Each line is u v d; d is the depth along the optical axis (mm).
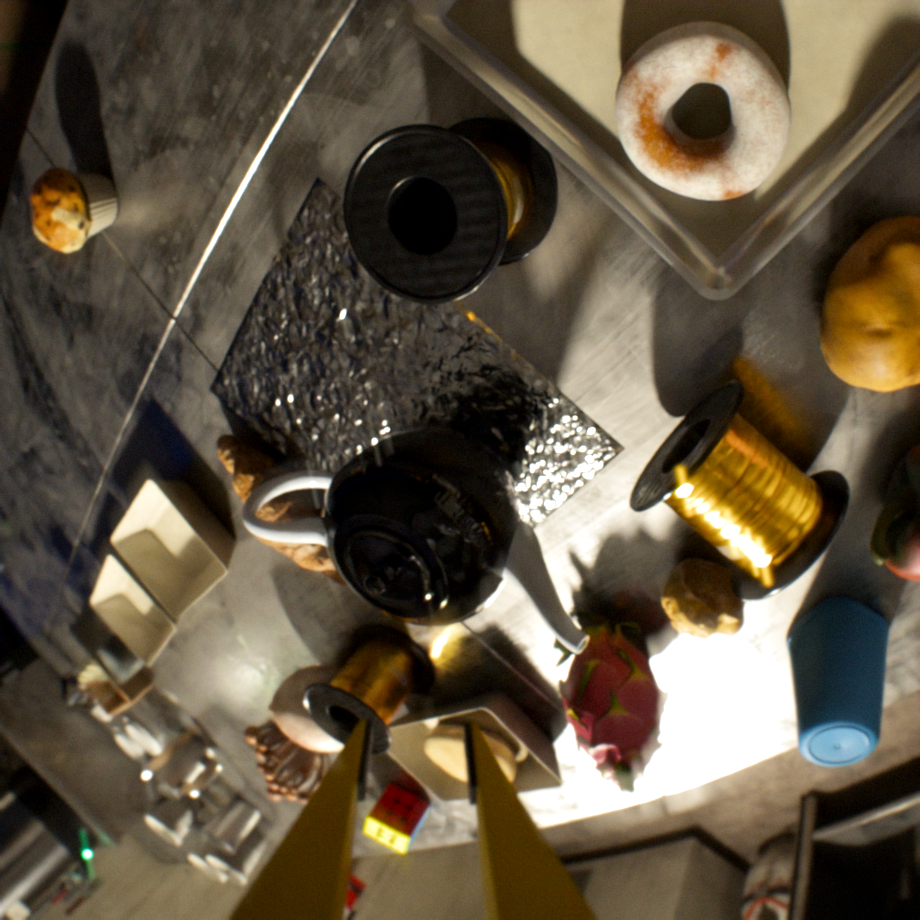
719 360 368
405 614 377
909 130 288
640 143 314
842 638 345
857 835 1294
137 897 1240
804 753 310
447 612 367
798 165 314
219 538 584
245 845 887
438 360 444
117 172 522
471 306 422
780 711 422
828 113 300
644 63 301
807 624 380
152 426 606
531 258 396
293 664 644
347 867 118
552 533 452
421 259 330
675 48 292
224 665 713
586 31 337
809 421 356
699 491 314
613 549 436
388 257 337
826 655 340
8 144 1624
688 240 350
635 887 1636
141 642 742
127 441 636
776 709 423
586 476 426
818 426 354
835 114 298
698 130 330
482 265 317
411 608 373
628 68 308
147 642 746
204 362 543
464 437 413
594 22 333
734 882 1608
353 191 333
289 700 539
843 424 347
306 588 585
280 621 624
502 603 492
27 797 890
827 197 298
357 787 146
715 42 284
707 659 433
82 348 622
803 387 352
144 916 1209
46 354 661
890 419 335
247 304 501
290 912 91
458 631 522
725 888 1573
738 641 418
